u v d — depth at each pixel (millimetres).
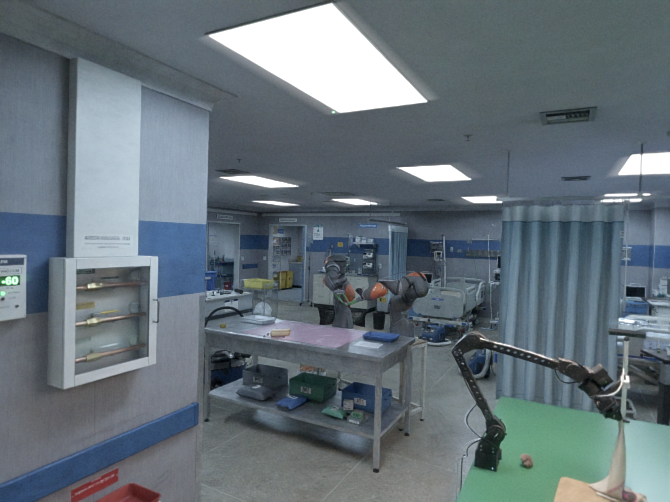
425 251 10372
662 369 3644
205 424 4036
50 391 1868
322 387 3937
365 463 3414
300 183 6810
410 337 3942
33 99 1768
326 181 6487
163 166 2348
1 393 1703
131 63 2111
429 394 5010
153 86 2259
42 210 1814
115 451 2116
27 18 1698
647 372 5240
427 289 3851
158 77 2262
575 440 2123
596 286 3614
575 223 3689
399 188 7080
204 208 2623
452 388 5239
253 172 5798
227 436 3807
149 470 2335
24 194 1752
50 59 1820
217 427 3980
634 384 4890
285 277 14793
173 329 2447
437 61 2074
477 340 1838
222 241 13350
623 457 1636
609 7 1559
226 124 3356
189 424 2534
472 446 3751
